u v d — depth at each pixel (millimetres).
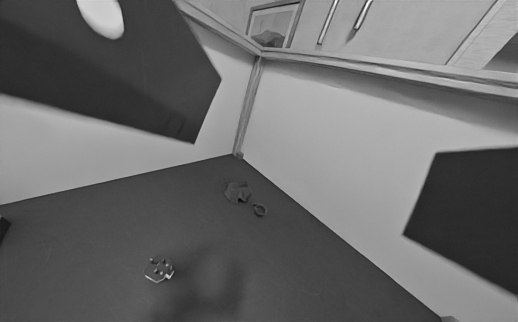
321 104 469
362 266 410
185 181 543
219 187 573
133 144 431
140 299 228
